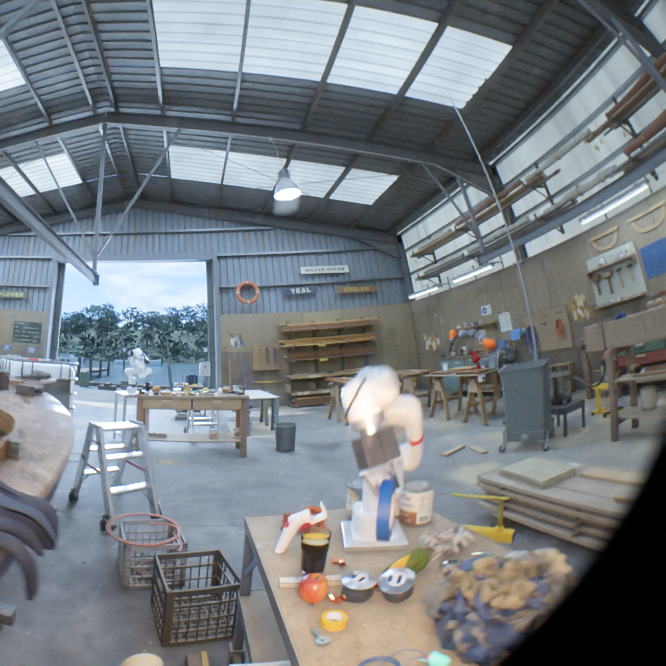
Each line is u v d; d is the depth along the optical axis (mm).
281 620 380
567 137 2770
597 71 2012
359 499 740
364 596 363
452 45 3281
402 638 221
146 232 9975
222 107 6106
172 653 727
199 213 9901
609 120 1736
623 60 1531
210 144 7234
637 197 1623
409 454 614
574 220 2798
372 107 4898
